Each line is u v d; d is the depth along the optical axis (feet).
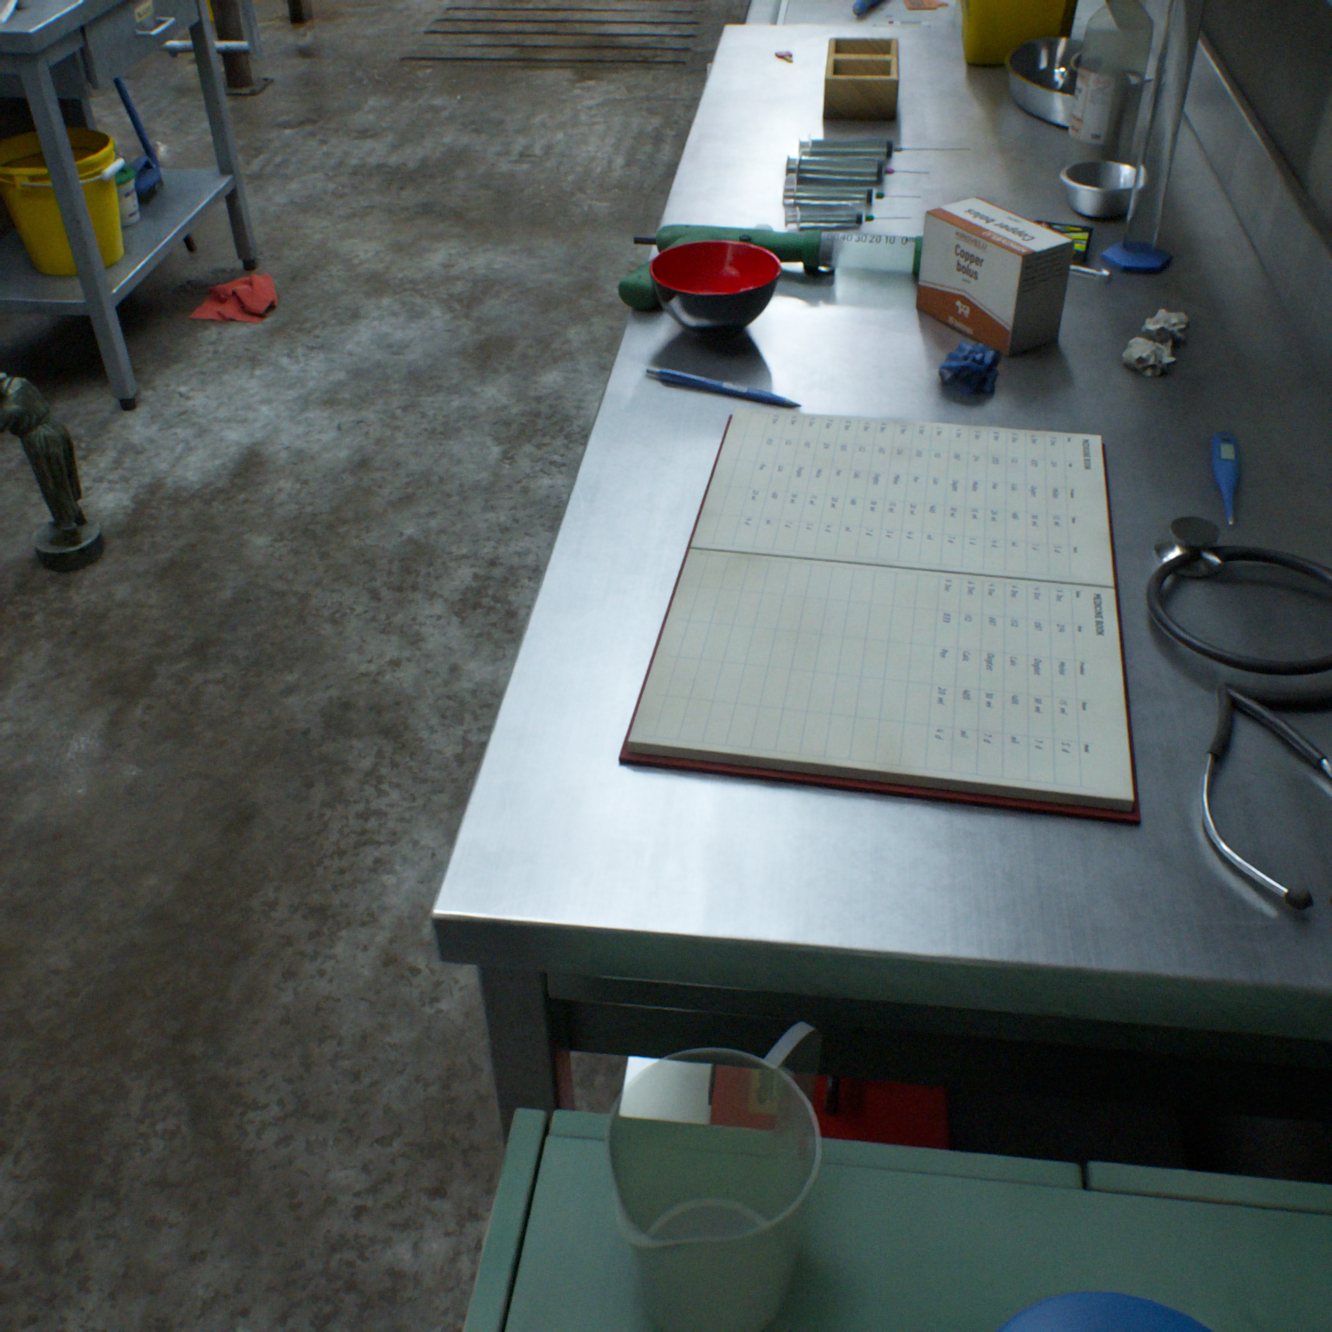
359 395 10.125
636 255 12.002
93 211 9.651
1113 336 4.028
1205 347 3.962
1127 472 3.447
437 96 15.578
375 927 6.221
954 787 2.562
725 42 6.455
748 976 2.374
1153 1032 2.406
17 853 6.621
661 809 2.566
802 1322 2.089
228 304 11.223
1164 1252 2.162
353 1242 5.067
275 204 13.112
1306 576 3.092
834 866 2.448
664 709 2.720
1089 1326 1.471
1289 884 2.393
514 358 10.533
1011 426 3.636
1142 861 2.442
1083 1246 2.173
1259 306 4.162
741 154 5.280
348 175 13.677
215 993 5.954
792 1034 2.745
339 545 8.608
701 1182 2.271
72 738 7.256
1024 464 3.404
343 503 8.986
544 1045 2.651
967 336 4.047
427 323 11.039
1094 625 2.899
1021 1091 2.765
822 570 3.074
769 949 2.325
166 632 7.952
